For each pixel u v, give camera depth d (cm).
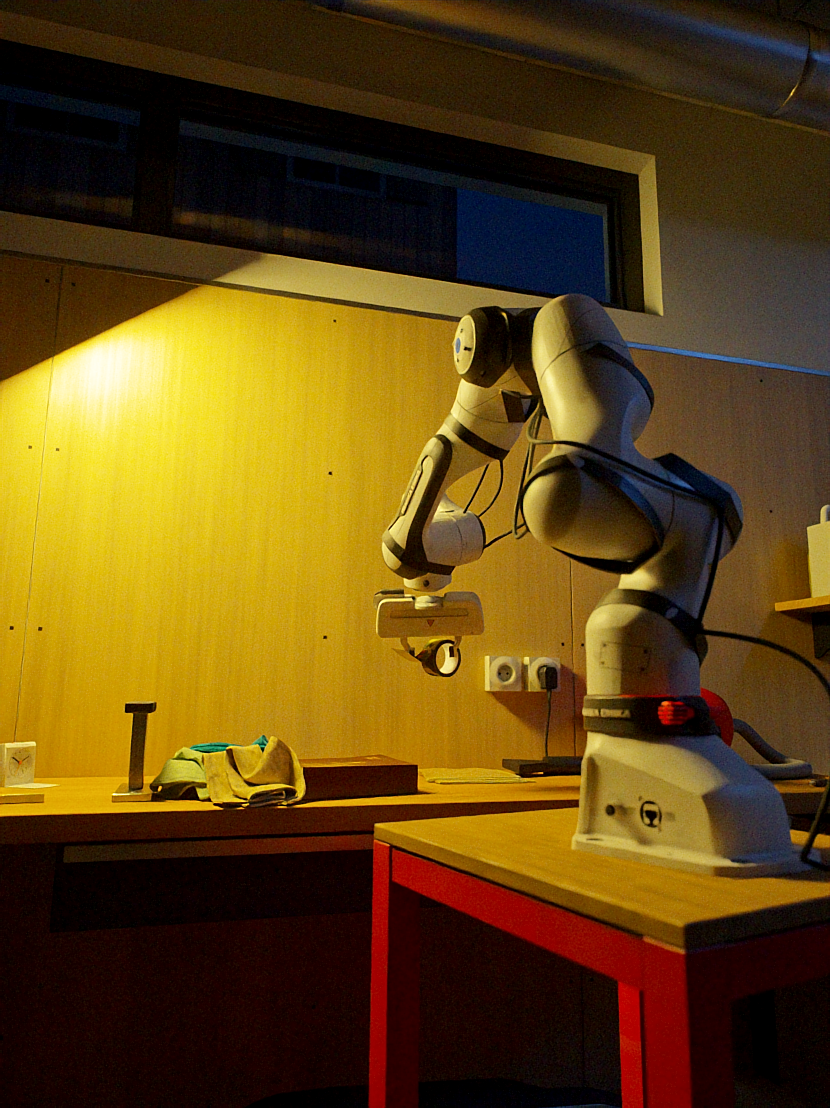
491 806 127.3
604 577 196.6
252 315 182.8
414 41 208.4
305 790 125.5
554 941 59.1
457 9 163.8
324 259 200.5
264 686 169.2
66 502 164.5
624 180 230.6
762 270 228.2
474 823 86.3
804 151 241.0
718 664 201.4
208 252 182.5
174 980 154.8
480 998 170.5
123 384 171.9
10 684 155.8
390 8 163.3
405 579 141.9
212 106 199.1
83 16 183.9
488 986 171.4
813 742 205.3
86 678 159.8
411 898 82.2
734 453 214.2
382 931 81.5
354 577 178.8
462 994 169.6
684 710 71.1
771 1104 166.0
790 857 64.9
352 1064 161.2
